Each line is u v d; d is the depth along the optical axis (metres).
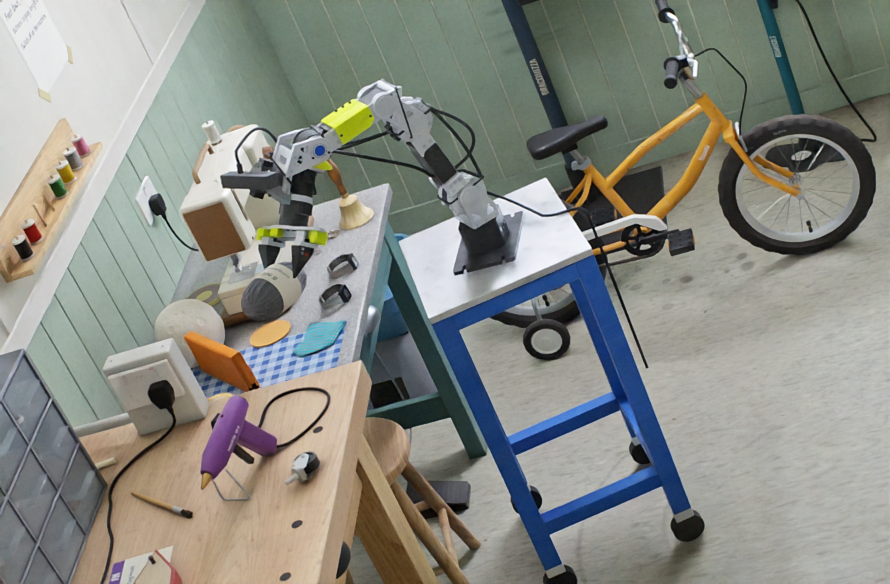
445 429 4.188
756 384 3.853
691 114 4.038
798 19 4.688
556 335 4.231
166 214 3.768
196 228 3.320
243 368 3.141
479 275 3.175
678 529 3.454
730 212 4.169
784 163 4.663
